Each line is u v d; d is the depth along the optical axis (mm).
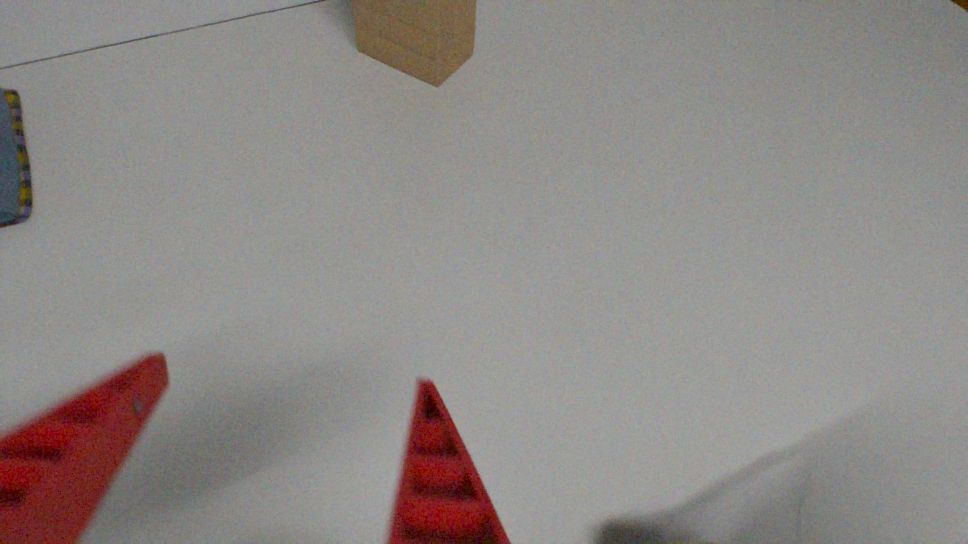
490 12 1017
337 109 866
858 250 774
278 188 778
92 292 679
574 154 842
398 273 716
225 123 838
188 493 567
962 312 729
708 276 738
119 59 900
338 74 908
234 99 866
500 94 903
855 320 714
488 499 163
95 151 796
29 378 620
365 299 694
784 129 894
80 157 789
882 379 673
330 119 854
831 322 711
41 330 650
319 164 805
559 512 575
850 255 769
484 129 860
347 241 738
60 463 161
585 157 840
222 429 602
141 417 196
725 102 921
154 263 705
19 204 726
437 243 744
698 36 1011
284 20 974
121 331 655
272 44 939
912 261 769
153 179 775
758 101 927
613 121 884
